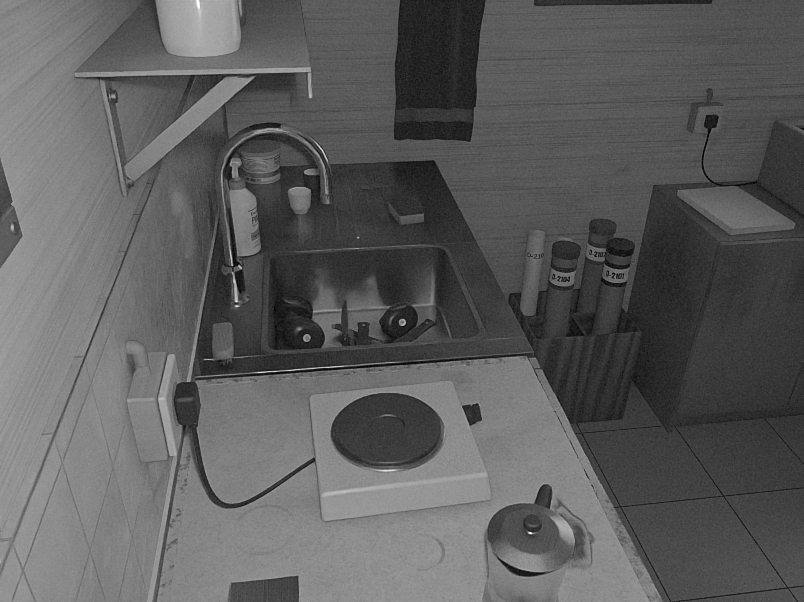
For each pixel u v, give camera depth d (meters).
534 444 1.097
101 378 0.673
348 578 0.890
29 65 0.566
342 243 1.668
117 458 0.709
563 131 2.286
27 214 0.542
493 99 2.200
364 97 2.141
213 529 0.951
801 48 2.254
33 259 0.548
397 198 1.815
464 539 0.942
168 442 0.798
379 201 1.878
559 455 1.076
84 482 0.605
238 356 1.281
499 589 0.761
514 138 2.275
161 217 1.008
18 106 0.538
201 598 0.862
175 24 0.713
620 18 2.127
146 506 0.814
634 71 2.217
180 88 1.307
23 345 0.518
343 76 2.100
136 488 0.775
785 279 2.145
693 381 2.308
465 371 1.255
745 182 2.455
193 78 1.431
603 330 2.338
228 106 2.099
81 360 0.620
